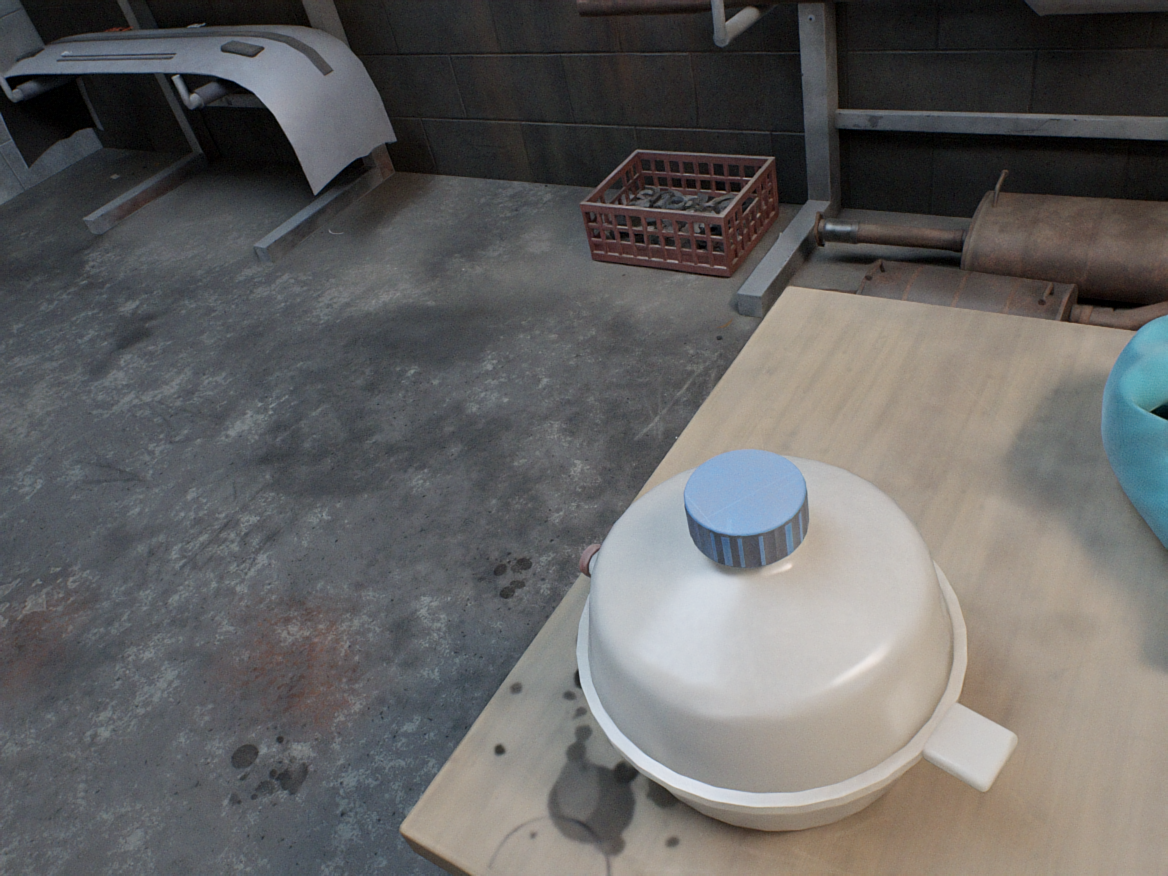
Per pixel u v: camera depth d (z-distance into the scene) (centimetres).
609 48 242.9
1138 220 180.3
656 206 240.3
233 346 251.4
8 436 241.1
